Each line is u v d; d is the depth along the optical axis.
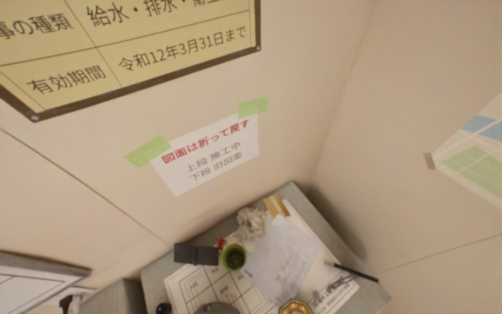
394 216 0.762
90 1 0.252
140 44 0.305
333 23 0.486
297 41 0.465
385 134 0.644
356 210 0.945
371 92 0.623
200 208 0.734
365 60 0.595
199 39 0.343
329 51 0.543
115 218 0.537
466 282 0.644
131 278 0.810
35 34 0.249
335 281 0.743
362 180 0.824
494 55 0.393
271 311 0.697
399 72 0.532
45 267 0.499
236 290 0.738
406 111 0.560
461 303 0.694
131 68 0.319
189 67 0.366
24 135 0.316
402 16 0.479
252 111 0.539
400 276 0.886
